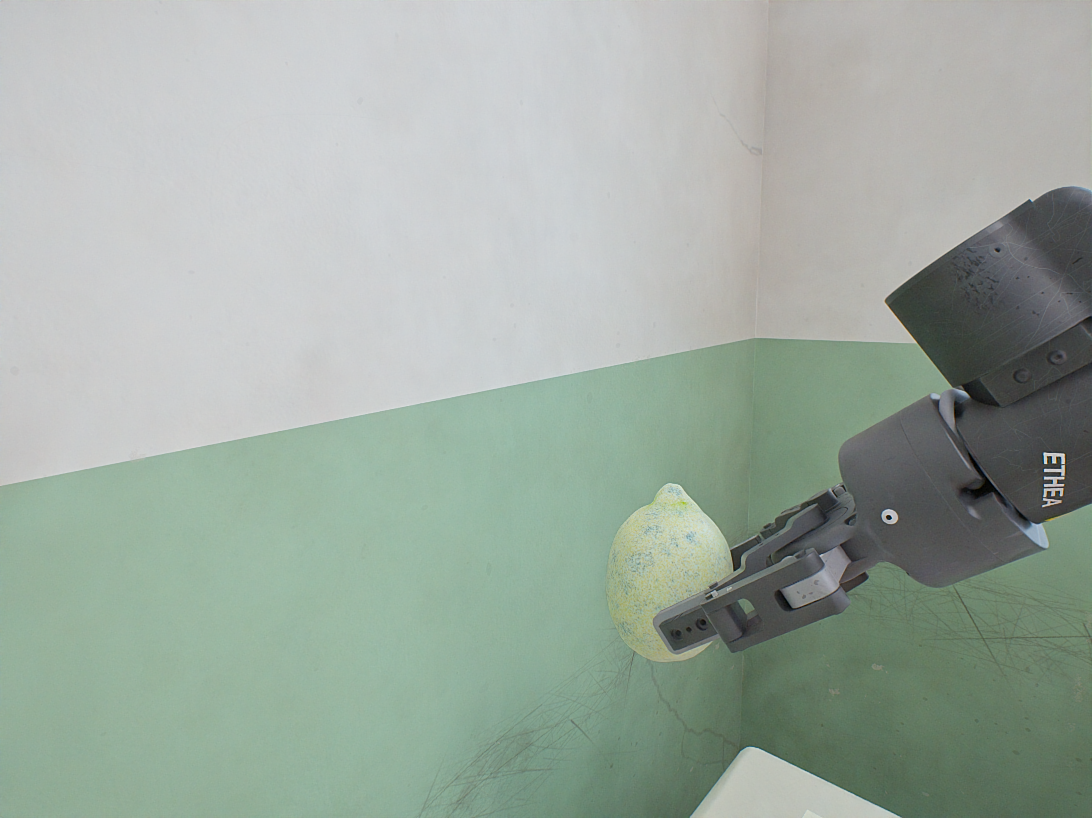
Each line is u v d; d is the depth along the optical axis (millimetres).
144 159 319
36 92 285
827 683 917
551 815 654
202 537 360
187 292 340
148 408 332
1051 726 740
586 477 634
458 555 513
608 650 701
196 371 348
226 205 350
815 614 249
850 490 270
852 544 266
